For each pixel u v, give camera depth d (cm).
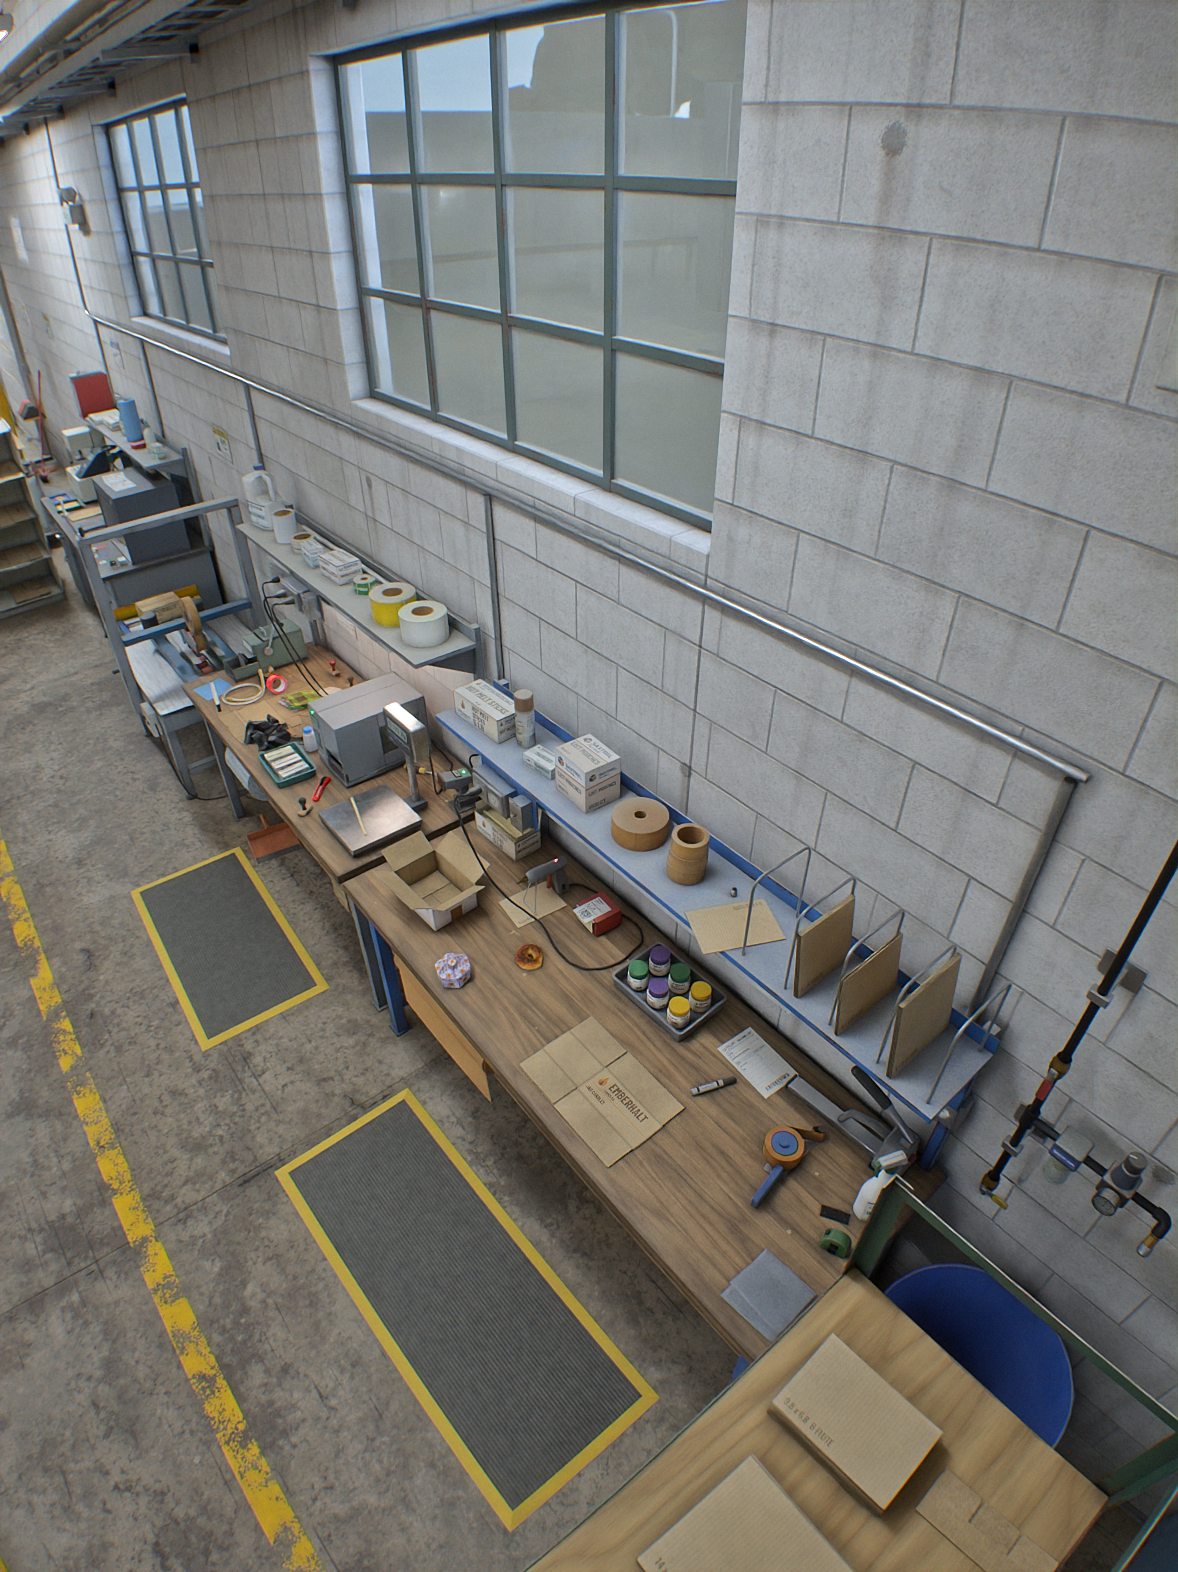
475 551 305.4
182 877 449.2
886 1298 162.8
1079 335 129.5
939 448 156.9
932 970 211.0
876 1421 140.2
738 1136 242.9
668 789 269.5
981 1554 126.1
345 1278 290.6
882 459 167.3
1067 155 118.7
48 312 767.7
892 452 164.9
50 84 384.6
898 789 197.3
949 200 135.8
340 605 343.1
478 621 324.1
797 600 198.8
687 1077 258.2
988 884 187.5
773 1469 139.2
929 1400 147.4
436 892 319.2
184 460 539.6
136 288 536.6
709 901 235.9
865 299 155.8
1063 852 169.6
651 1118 246.7
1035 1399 218.8
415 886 321.2
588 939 301.7
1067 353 132.1
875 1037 200.9
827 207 153.4
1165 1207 179.8
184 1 236.9
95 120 460.7
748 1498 132.7
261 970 400.2
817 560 189.8
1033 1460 137.9
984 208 132.1
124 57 307.0
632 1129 243.9
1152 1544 202.7
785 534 193.9
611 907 303.6
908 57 129.5
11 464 667.3
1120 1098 179.9
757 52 149.3
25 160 643.2
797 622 201.4
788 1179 232.5
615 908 303.3
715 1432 144.3
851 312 159.1
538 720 304.3
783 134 153.3
